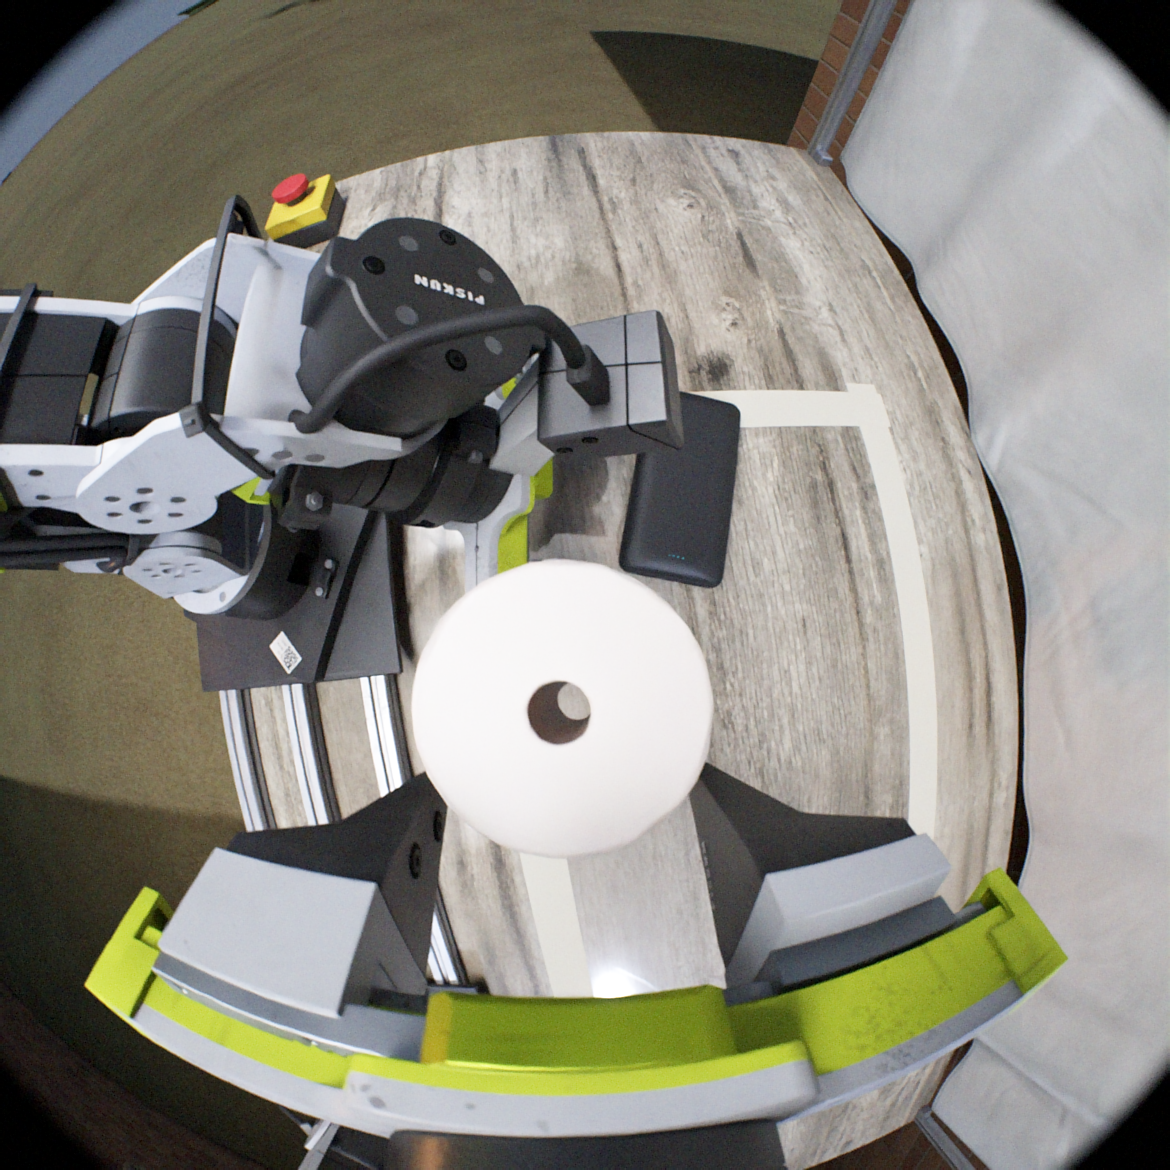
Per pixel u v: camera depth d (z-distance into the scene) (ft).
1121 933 0.434
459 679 0.362
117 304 0.265
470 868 1.034
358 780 1.053
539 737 0.360
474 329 0.313
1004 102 0.394
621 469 1.140
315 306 0.300
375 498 0.579
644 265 1.213
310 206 1.056
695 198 1.257
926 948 0.182
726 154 1.300
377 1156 0.397
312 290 0.287
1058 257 0.601
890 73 0.711
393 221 0.322
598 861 1.041
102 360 0.310
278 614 0.944
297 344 0.371
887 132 0.910
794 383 1.176
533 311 0.319
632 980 1.001
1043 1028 0.540
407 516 0.640
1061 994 0.558
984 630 1.110
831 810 1.057
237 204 0.269
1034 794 1.000
